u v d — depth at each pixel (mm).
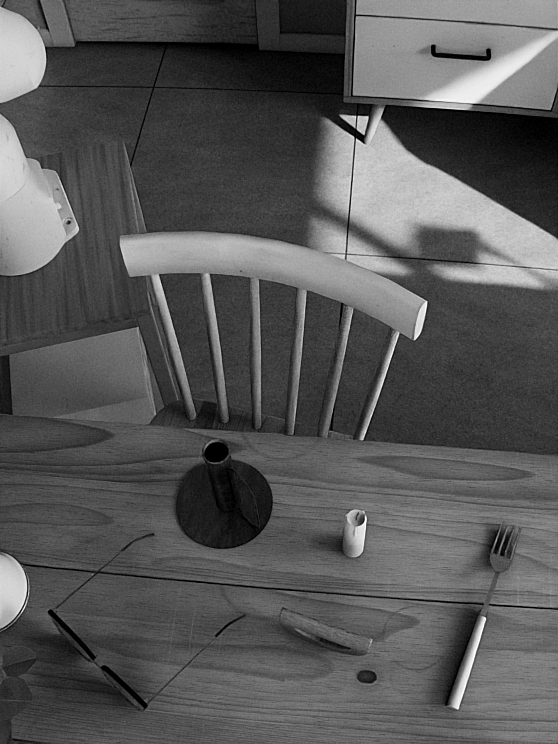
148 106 2259
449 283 1947
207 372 1838
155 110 2248
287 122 2214
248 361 1850
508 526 853
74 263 1233
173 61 2350
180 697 784
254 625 817
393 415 1782
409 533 860
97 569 845
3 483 892
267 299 1930
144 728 770
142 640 810
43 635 812
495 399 1798
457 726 768
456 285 1944
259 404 1219
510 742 759
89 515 873
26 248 1195
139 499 882
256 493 881
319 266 971
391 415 1782
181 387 1210
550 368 1834
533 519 865
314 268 978
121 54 2372
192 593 833
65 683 790
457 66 1874
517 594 828
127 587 836
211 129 2206
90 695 784
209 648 806
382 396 1804
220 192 2093
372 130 2128
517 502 875
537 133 2191
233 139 2185
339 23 2273
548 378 1822
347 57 1882
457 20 1762
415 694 783
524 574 837
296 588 835
